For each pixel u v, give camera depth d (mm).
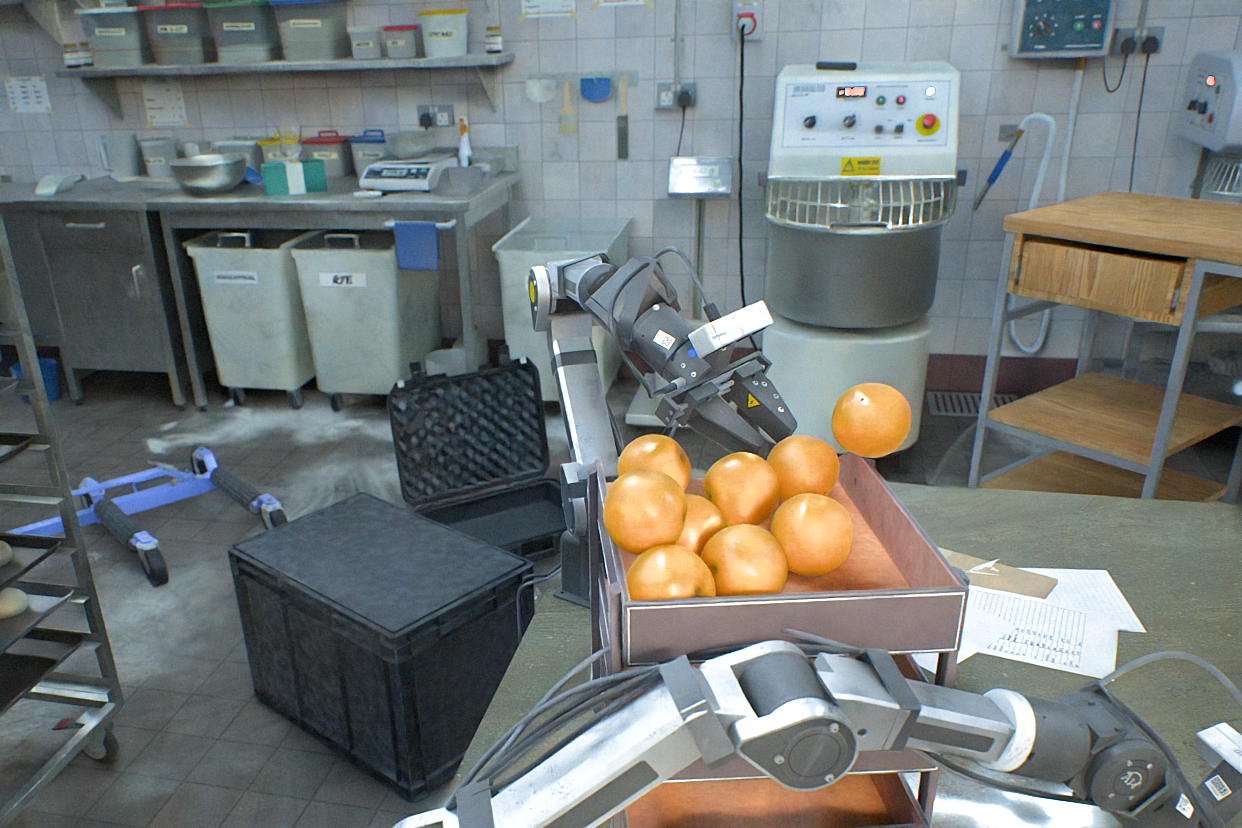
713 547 855
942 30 3859
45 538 2220
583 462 1323
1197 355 4120
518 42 4233
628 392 4542
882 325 3397
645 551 841
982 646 1235
